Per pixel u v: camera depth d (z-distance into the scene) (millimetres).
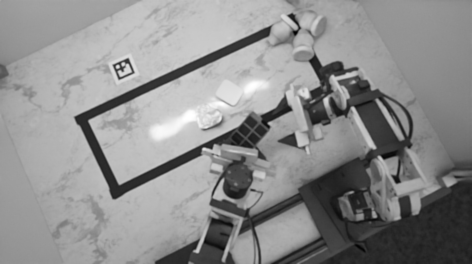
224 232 675
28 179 1084
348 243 1012
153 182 1078
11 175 1014
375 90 687
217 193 709
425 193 1064
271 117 1100
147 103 1111
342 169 1030
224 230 677
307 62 1121
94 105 1112
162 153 1090
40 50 1138
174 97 1112
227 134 1094
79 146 1095
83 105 1112
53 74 1127
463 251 1746
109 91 1117
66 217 1068
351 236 1010
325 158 1081
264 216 1037
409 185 585
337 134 1090
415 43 975
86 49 1136
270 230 1055
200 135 1095
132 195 1074
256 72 1119
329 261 1749
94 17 1118
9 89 1122
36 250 960
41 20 1009
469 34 779
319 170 1077
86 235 1060
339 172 1039
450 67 887
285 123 1097
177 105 1108
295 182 1073
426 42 929
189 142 1093
